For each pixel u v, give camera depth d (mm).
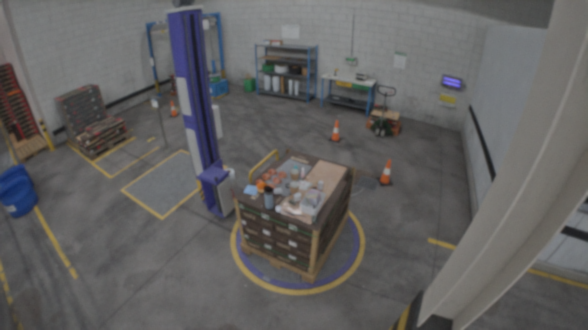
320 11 6303
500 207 732
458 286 1062
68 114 5023
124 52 6900
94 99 5583
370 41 6104
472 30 4607
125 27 6583
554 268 2266
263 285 2738
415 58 5730
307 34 6856
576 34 370
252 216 2673
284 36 7219
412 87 6157
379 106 5950
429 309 1125
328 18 6311
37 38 4346
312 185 2823
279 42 6998
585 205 1866
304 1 6345
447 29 4929
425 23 5139
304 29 6815
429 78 5793
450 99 5723
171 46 2571
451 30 4888
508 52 3050
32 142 5701
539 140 542
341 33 6372
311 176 2959
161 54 8226
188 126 3121
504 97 3121
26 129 5748
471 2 4284
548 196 649
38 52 4501
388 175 4166
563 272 2200
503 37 3308
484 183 3403
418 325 1191
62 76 5340
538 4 3431
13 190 3510
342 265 2942
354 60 6517
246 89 8345
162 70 8515
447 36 5016
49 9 4327
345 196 3224
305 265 2665
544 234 651
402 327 1418
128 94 7573
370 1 5525
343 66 6856
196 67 2755
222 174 3305
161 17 7613
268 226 2619
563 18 422
